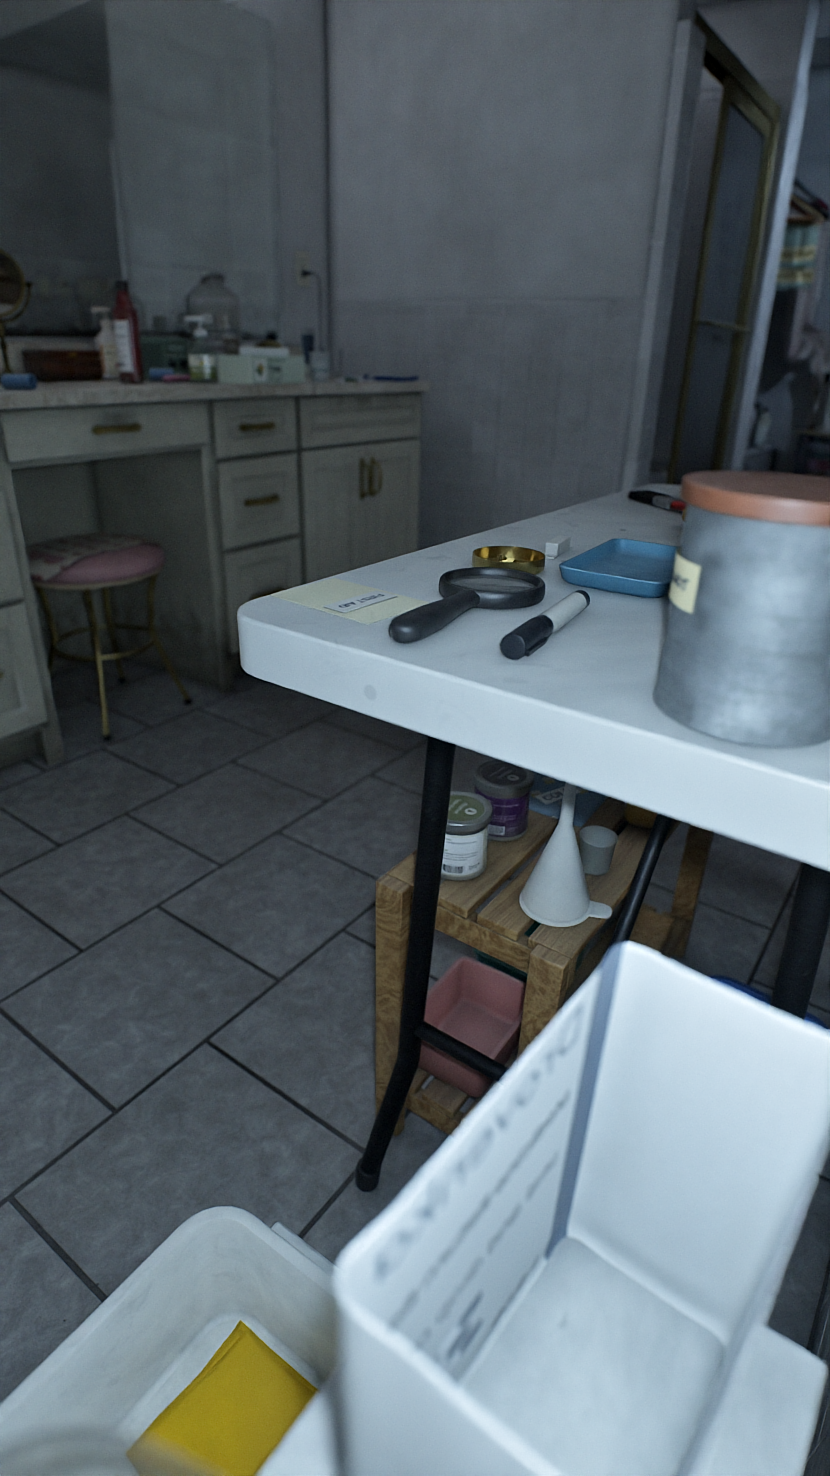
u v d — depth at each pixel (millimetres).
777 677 374
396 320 2760
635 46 2041
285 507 2257
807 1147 292
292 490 2252
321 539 2420
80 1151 967
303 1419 325
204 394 1884
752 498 344
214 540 2094
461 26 2279
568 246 2339
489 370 2624
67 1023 1155
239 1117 1021
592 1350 352
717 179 2643
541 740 443
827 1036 273
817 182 4356
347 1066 1101
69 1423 472
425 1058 978
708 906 1450
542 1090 290
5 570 1630
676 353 3502
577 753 432
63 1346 468
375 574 674
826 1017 1200
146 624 2411
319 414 2263
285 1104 1042
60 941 1316
